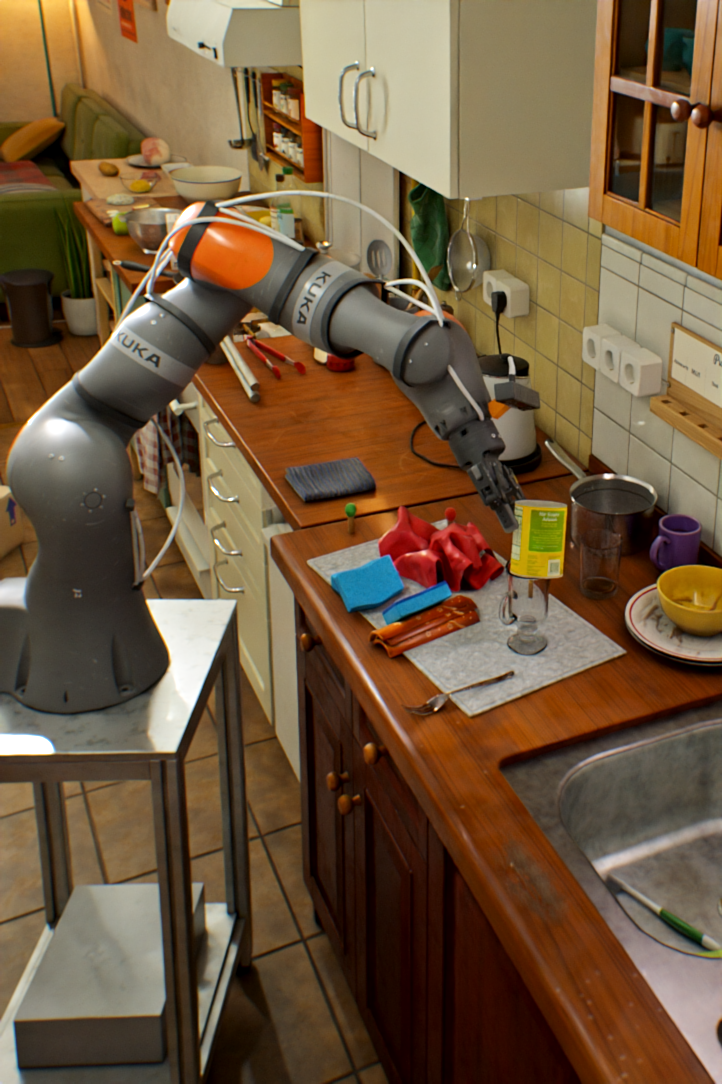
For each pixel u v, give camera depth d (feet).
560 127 7.908
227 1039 8.154
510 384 5.953
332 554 7.593
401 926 6.881
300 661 8.126
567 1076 5.089
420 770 5.847
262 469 8.675
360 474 8.457
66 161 25.265
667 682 6.510
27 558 13.468
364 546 7.692
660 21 5.582
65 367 18.485
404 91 8.138
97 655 6.686
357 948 7.761
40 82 26.385
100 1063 7.422
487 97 7.616
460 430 6.107
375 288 6.396
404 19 7.959
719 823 6.402
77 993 7.449
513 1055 5.591
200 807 10.021
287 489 8.399
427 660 6.604
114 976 7.550
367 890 7.384
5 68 26.025
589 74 7.876
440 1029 6.436
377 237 11.802
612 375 8.010
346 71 8.794
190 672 7.026
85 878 9.355
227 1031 8.206
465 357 6.149
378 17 8.353
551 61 7.728
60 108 24.518
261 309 6.414
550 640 6.805
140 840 9.696
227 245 6.302
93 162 17.812
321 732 7.898
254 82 14.772
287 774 10.380
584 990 4.757
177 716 6.671
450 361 6.046
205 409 10.835
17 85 26.220
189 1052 7.113
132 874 9.387
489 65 7.553
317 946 8.805
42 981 7.526
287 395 9.896
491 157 7.762
